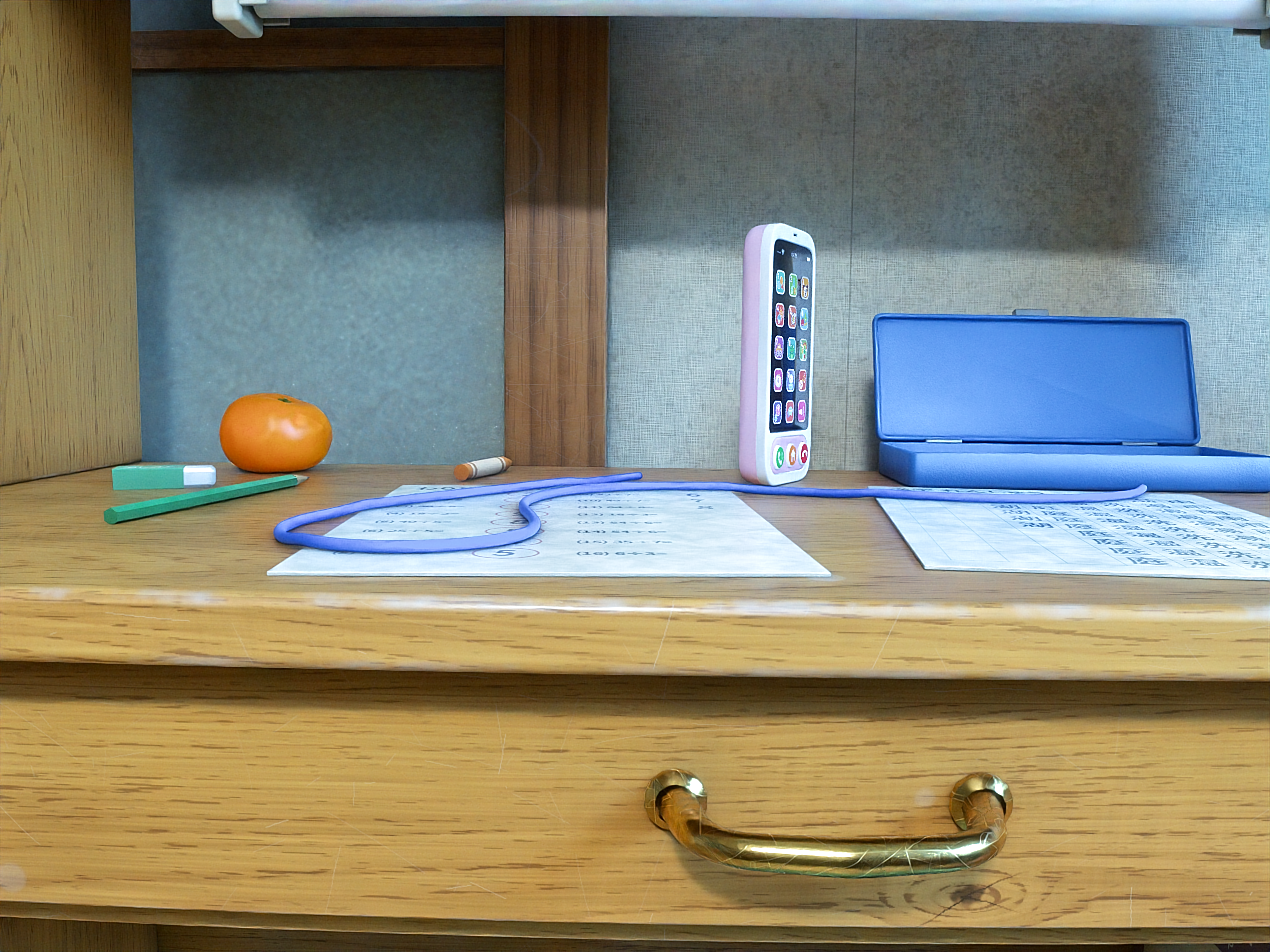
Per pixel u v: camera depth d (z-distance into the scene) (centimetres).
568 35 74.4
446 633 30.8
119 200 69.4
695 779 34.0
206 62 75.4
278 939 75.4
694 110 79.3
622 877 34.7
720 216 80.1
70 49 62.8
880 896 34.6
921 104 78.9
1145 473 60.7
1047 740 33.9
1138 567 35.6
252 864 34.9
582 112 74.9
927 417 70.7
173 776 34.6
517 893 34.8
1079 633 30.4
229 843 34.8
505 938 75.0
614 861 34.6
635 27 78.7
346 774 34.5
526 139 75.2
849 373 81.2
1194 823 34.1
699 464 82.2
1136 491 56.1
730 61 78.9
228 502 51.5
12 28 56.9
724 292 80.8
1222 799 34.0
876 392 70.7
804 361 64.6
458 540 37.3
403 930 37.2
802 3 56.9
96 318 66.8
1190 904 34.4
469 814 34.5
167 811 34.8
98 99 66.3
